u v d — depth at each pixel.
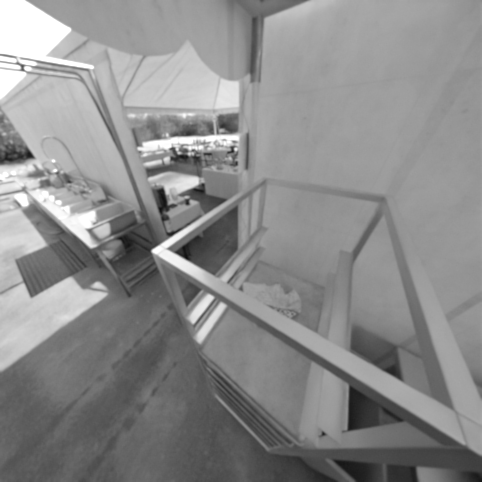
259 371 0.631
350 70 0.562
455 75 0.457
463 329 0.747
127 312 1.989
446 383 0.165
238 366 0.647
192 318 0.508
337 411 0.335
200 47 0.430
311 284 0.936
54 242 3.295
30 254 2.994
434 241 0.658
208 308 1.982
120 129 1.538
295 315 0.804
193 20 0.393
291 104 0.704
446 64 0.457
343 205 0.778
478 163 0.509
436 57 0.460
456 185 0.555
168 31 0.352
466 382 0.164
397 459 0.204
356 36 0.521
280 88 0.698
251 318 0.241
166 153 8.123
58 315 1.995
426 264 0.711
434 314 0.221
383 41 0.496
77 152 2.511
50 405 1.345
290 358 0.661
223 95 8.081
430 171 0.573
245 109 0.817
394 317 0.915
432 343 0.195
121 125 1.496
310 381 0.489
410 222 0.672
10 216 4.403
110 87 1.317
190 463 1.088
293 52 0.620
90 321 1.916
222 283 0.278
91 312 2.009
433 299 0.238
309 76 0.628
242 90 0.781
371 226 0.607
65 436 1.206
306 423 0.422
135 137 1.578
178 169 8.079
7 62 0.915
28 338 1.788
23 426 1.256
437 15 0.429
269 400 0.565
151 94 6.040
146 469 1.076
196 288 2.235
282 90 0.697
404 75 0.502
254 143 0.742
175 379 1.449
